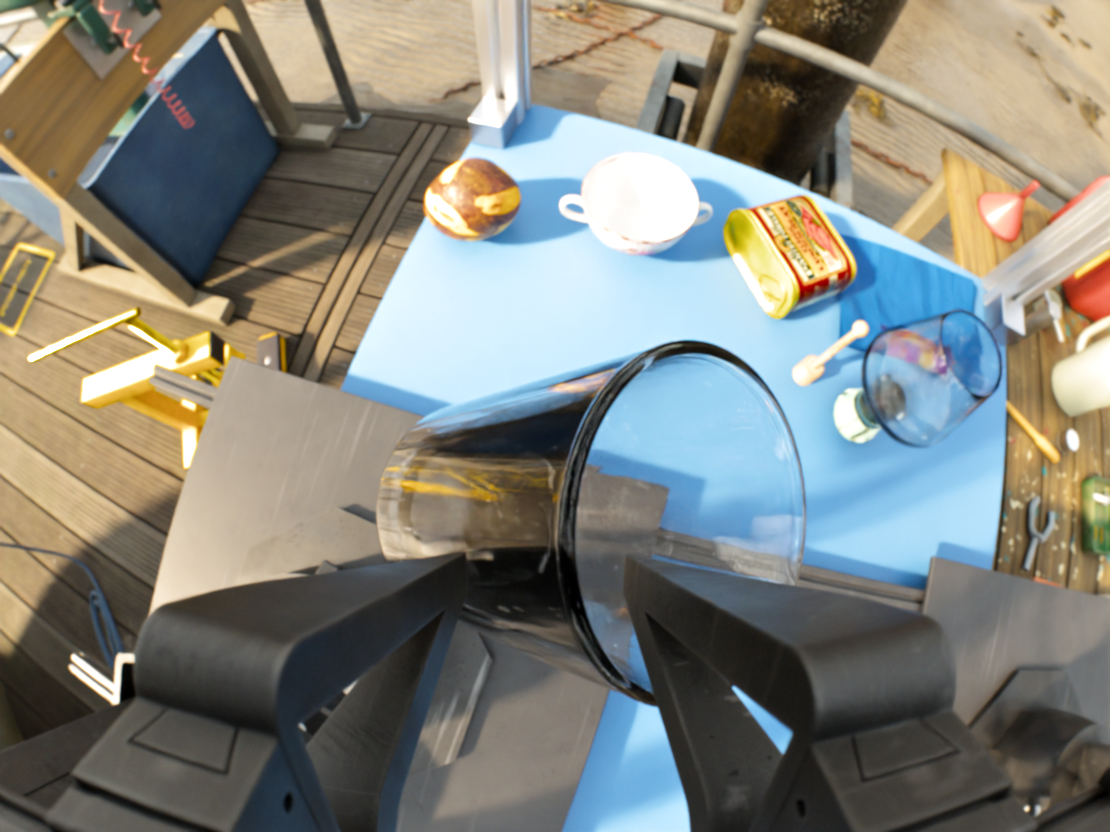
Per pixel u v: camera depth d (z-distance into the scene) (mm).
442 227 424
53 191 631
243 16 892
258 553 351
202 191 1099
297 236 1270
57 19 498
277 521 367
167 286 1047
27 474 1056
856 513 411
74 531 1028
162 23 692
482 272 456
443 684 334
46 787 83
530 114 510
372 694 79
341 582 73
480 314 445
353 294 1227
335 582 73
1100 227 299
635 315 450
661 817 340
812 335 452
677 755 77
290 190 1314
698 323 450
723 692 83
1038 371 675
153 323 1194
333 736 70
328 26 1021
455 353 435
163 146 902
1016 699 330
